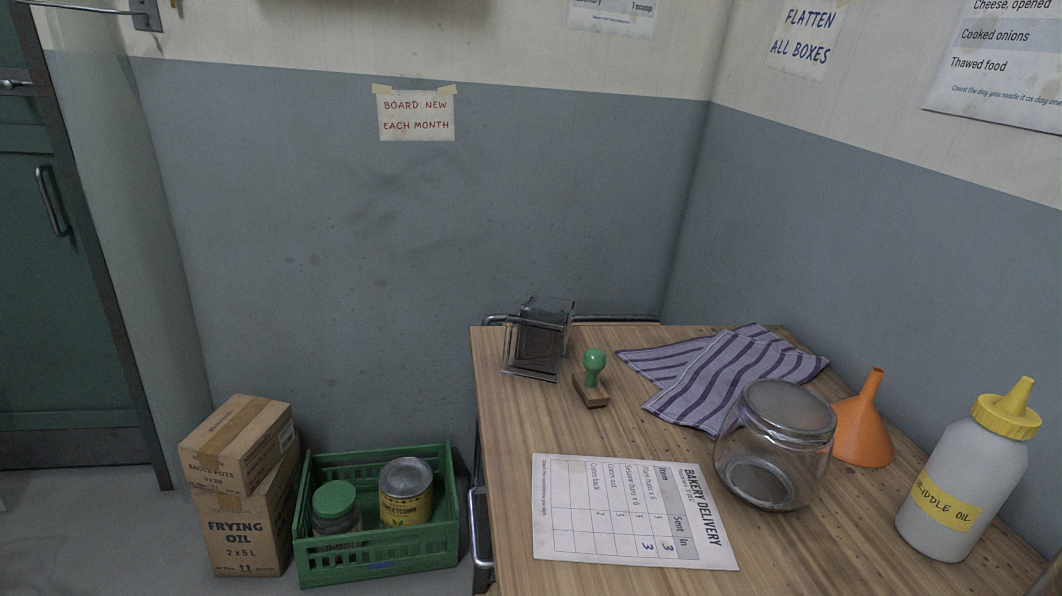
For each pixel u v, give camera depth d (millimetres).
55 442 1578
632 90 1264
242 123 1168
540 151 1298
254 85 1138
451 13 1132
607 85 1250
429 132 1236
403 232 1340
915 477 679
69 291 1381
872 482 664
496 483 609
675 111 1304
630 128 1306
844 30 876
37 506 1510
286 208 1268
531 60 1200
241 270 1321
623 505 595
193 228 1256
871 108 821
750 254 1131
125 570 1368
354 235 1324
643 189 1385
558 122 1272
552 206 1369
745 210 1150
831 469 678
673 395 781
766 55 1078
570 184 1349
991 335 644
